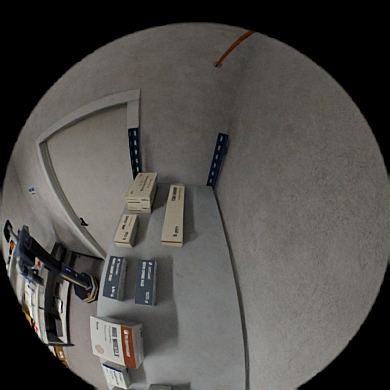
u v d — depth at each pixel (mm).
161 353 174
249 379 101
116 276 264
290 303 150
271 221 253
